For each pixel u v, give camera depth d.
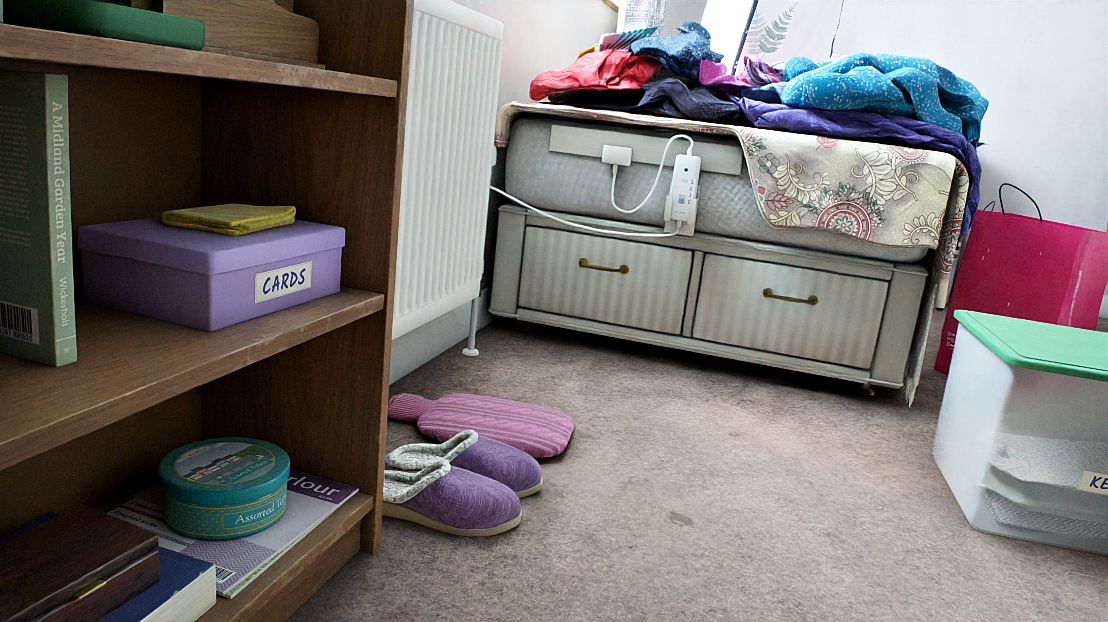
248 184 0.908
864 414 1.708
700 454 1.397
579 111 1.797
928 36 3.300
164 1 0.620
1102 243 1.752
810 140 1.660
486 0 1.733
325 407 0.943
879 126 1.640
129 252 0.688
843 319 1.761
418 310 1.439
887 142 1.691
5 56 0.399
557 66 2.346
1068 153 3.238
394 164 0.850
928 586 1.035
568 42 2.414
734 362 1.996
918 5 3.285
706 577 1.006
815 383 1.895
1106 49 3.113
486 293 2.052
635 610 0.920
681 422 1.541
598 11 2.703
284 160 0.887
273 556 0.790
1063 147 3.239
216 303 0.681
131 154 0.815
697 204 1.773
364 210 0.872
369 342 0.906
